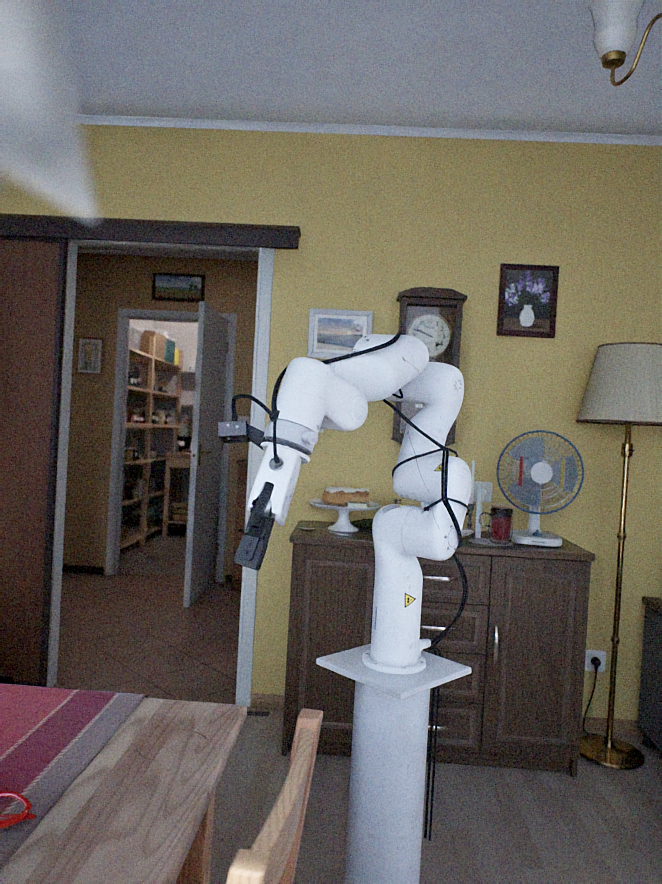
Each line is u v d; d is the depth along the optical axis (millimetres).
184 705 1089
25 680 2851
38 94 135
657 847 2028
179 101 2689
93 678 3101
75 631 3764
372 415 2848
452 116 2690
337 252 2845
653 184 2789
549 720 2410
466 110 2634
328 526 2714
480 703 2425
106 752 922
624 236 2797
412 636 1287
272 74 2444
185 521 7053
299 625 2441
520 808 2201
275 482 915
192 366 7389
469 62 2296
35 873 671
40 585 2843
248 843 1939
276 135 2848
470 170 2818
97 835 738
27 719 1006
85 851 710
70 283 2906
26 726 983
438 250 2828
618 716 2826
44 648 2832
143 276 5127
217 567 5126
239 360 5107
